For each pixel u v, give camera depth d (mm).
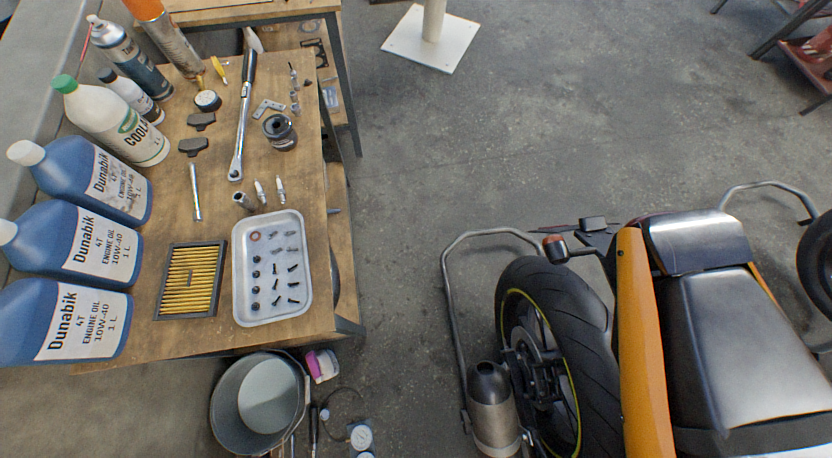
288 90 799
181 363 881
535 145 1634
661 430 401
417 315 1297
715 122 1687
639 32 1973
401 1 2109
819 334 1259
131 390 707
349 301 1128
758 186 1428
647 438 409
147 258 624
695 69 1843
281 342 1074
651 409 410
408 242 1424
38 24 698
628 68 1850
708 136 1650
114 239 562
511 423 714
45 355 432
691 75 1825
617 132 1664
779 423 358
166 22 685
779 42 1745
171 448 799
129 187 613
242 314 565
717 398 372
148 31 685
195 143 723
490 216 1474
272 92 797
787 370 381
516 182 1546
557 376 796
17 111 598
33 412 517
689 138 1646
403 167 1584
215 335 565
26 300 417
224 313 580
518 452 735
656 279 528
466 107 1738
